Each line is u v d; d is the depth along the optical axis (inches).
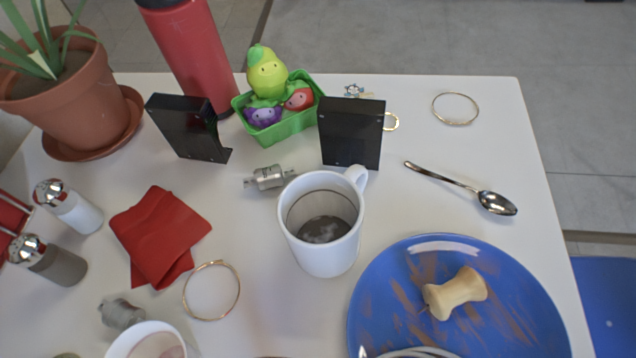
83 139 18.28
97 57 16.41
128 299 14.76
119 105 19.01
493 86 19.75
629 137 51.37
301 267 14.44
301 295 14.24
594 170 48.83
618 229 43.83
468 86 19.92
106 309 13.45
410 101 19.66
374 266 13.91
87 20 83.60
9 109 15.33
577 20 67.49
